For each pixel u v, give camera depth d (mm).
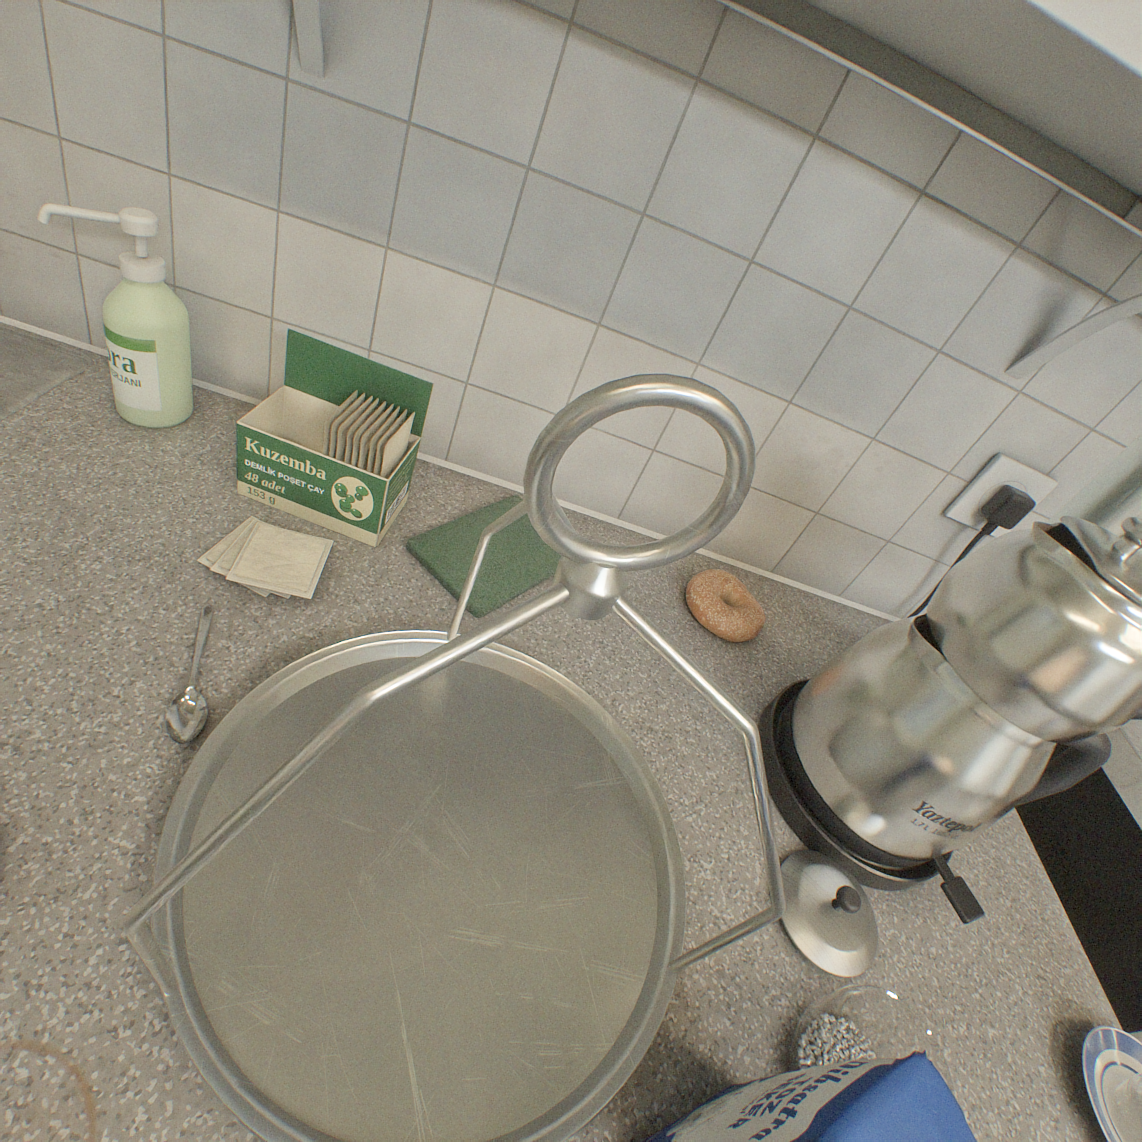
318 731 163
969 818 374
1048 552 326
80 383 531
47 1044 227
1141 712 366
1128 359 488
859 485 604
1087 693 308
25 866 268
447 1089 262
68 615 368
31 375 512
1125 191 415
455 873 338
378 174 455
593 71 399
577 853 372
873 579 684
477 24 386
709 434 583
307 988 272
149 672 362
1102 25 223
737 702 525
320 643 425
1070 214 423
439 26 388
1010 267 453
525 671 455
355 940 295
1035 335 486
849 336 506
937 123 397
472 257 493
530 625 509
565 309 516
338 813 340
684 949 352
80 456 468
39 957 246
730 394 554
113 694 344
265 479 485
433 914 318
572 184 450
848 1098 203
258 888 296
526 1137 249
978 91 372
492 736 415
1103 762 409
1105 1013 409
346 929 297
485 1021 288
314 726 374
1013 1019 383
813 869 407
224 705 365
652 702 492
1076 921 636
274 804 330
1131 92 252
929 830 385
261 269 511
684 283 492
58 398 507
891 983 376
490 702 435
